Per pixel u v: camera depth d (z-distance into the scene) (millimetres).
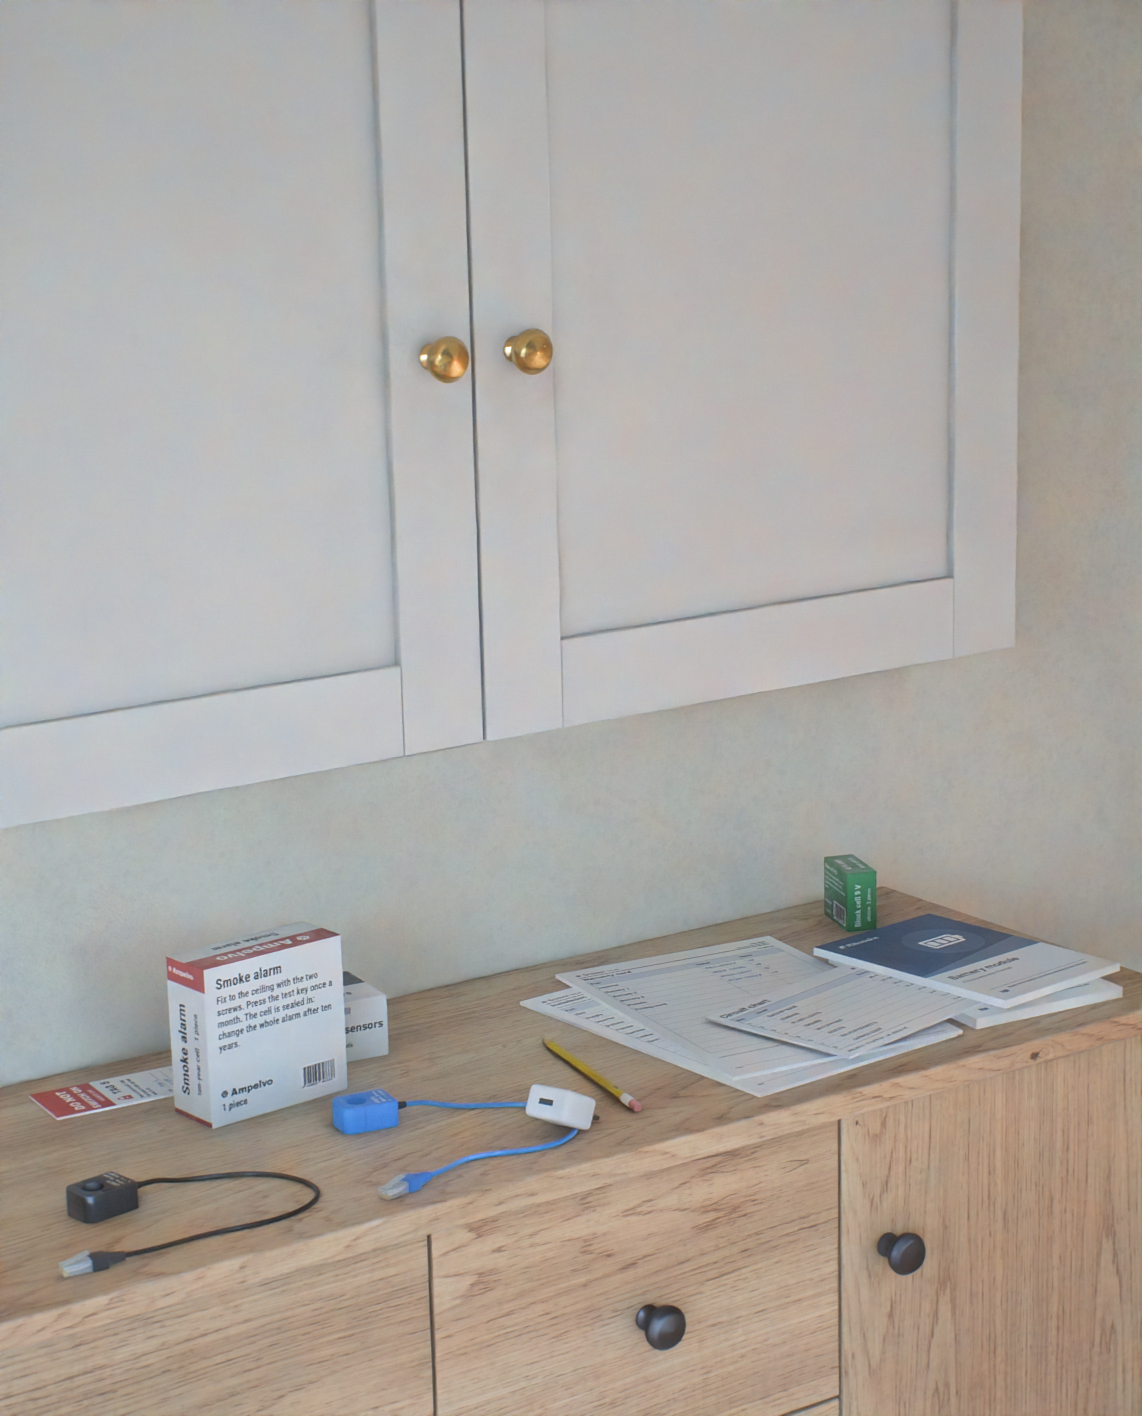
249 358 2134
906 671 2823
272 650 2188
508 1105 2275
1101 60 2819
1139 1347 2552
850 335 2436
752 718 2729
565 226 2263
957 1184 2394
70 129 2026
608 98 2263
